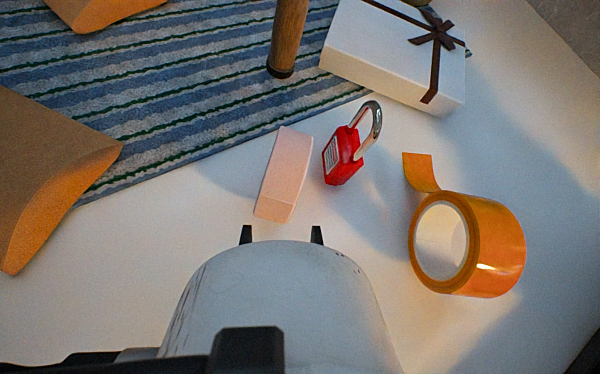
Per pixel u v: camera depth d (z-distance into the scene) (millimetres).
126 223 191
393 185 260
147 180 206
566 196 314
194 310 78
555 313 249
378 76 275
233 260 90
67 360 76
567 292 262
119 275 178
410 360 202
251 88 258
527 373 221
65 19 223
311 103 269
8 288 162
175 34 260
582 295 265
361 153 191
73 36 233
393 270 227
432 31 310
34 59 216
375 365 65
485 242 167
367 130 278
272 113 253
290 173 164
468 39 391
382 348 73
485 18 426
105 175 196
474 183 287
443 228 234
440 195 209
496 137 324
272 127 247
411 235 236
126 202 196
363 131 277
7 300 160
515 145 327
